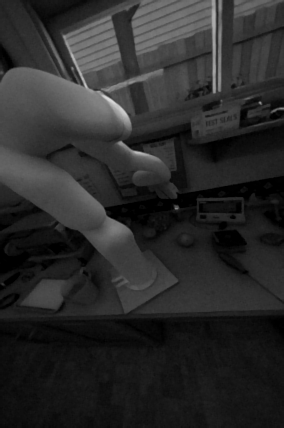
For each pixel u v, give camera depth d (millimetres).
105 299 425
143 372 741
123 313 376
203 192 742
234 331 807
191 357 752
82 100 165
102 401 684
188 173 658
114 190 749
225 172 665
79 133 171
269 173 662
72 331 601
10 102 128
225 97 523
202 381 671
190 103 538
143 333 600
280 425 536
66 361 855
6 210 704
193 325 875
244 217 584
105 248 282
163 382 695
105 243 279
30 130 150
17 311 456
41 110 133
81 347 902
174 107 547
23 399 750
